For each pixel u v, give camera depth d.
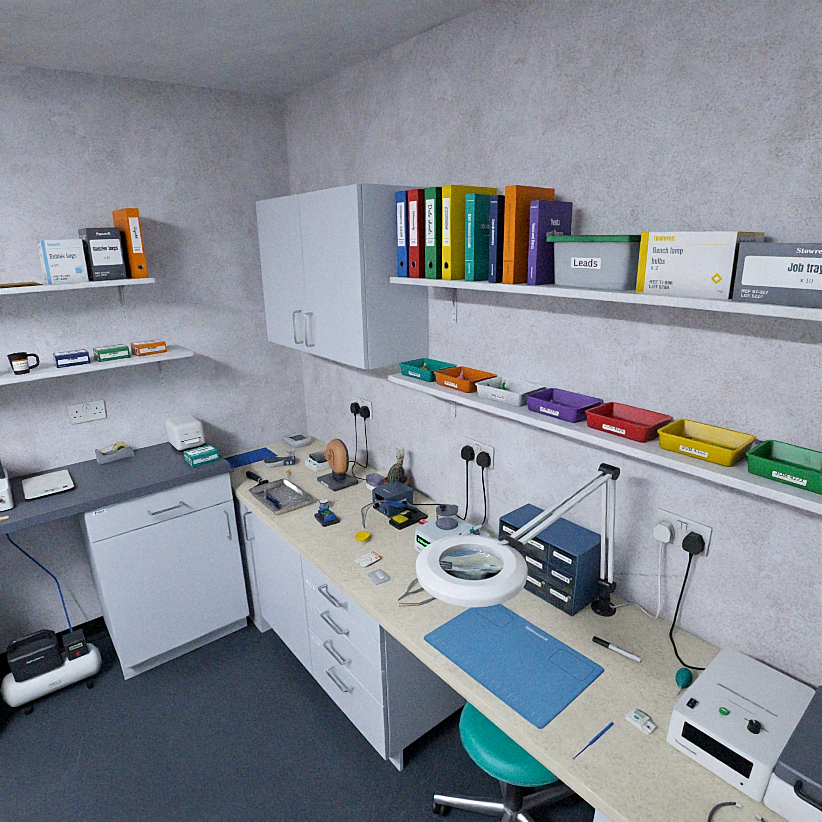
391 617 1.528
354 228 1.758
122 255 2.060
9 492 1.867
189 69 2.031
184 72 2.064
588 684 1.270
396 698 1.740
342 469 2.331
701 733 1.034
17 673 2.019
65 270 1.955
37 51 1.735
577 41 1.335
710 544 1.343
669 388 1.347
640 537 1.500
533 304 1.627
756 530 1.246
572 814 1.684
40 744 1.936
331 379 2.692
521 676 1.301
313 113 2.335
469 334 1.868
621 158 1.317
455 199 1.530
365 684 1.775
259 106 2.446
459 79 1.662
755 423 1.202
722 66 1.096
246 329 2.662
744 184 1.116
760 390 1.179
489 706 1.220
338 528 2.014
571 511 1.677
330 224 1.865
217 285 2.520
